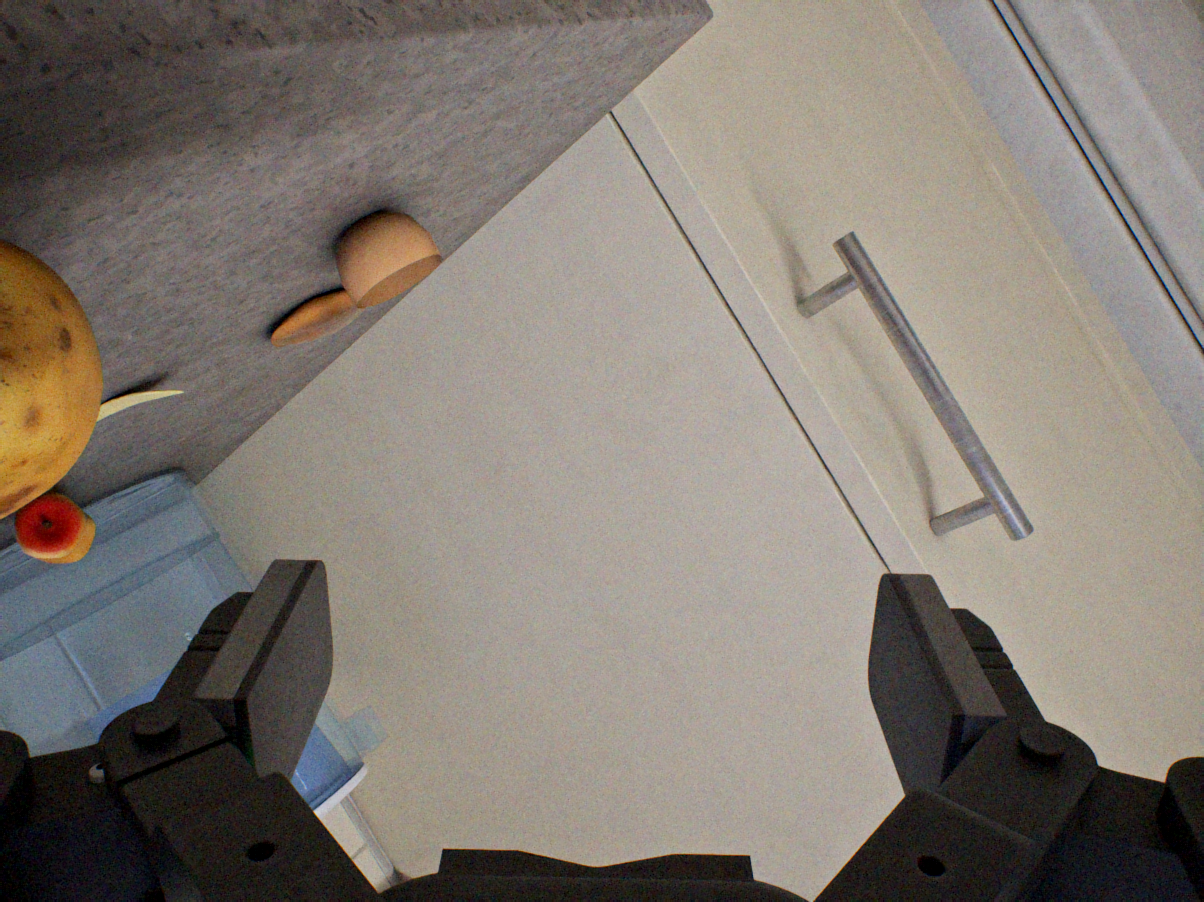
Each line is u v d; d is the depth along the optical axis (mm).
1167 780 118
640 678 653
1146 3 1089
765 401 541
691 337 552
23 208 277
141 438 572
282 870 97
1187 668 726
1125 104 889
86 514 597
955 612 158
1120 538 740
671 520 599
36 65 227
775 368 533
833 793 602
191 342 466
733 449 561
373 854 868
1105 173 925
